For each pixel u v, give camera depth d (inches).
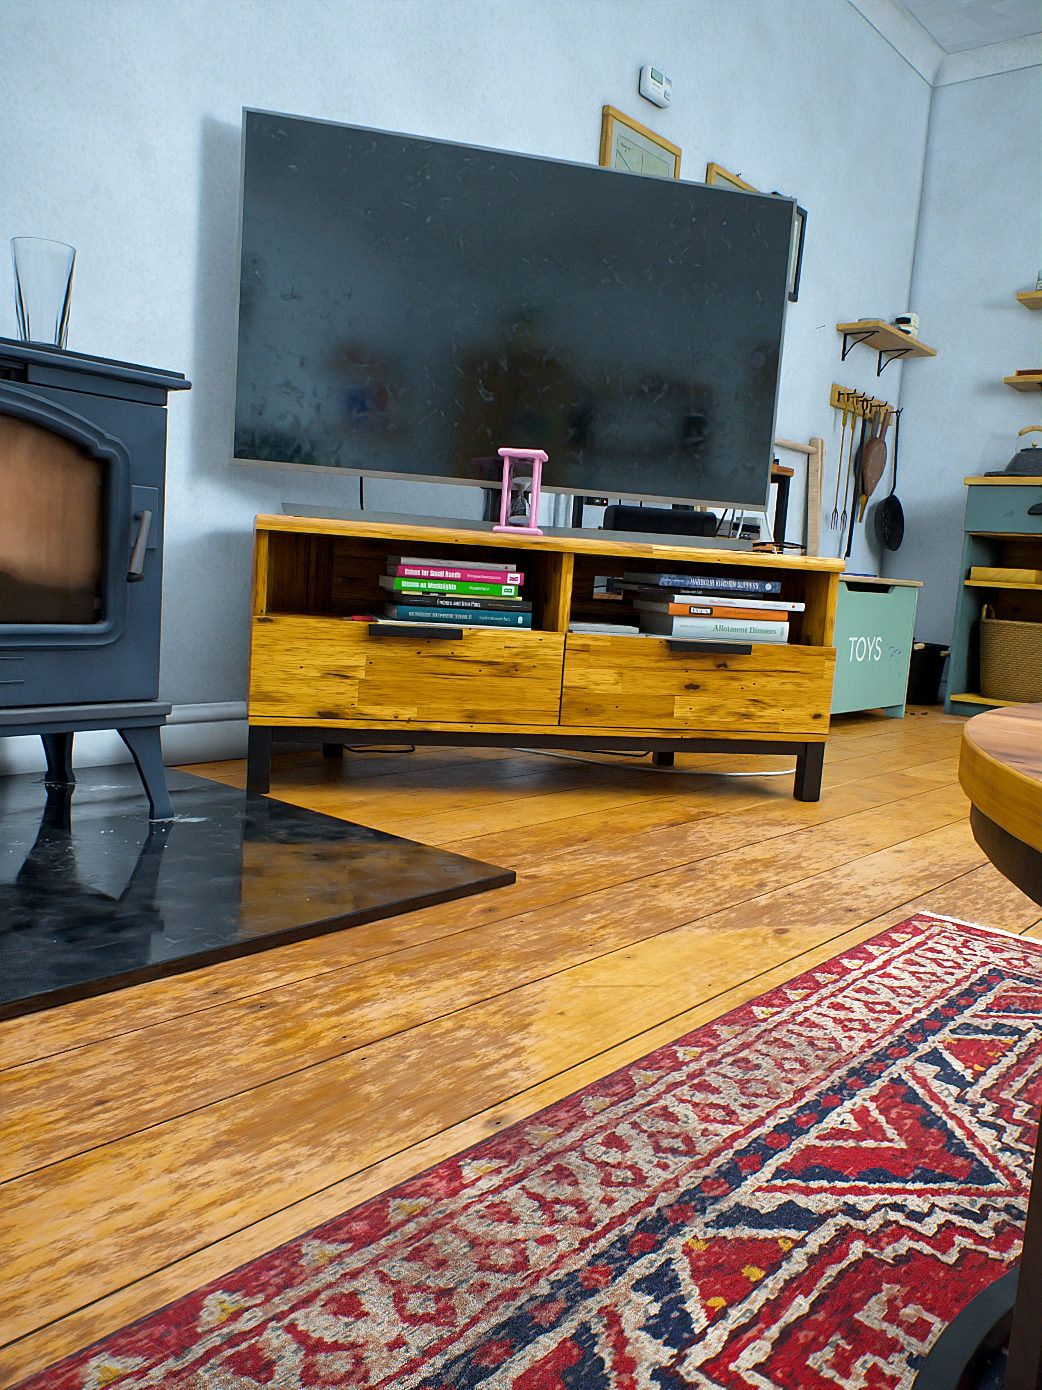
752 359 91.73
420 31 95.92
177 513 84.04
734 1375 24.03
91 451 60.63
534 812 78.93
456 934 51.95
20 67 71.29
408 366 85.02
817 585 89.99
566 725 84.06
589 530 88.47
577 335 87.90
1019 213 169.31
